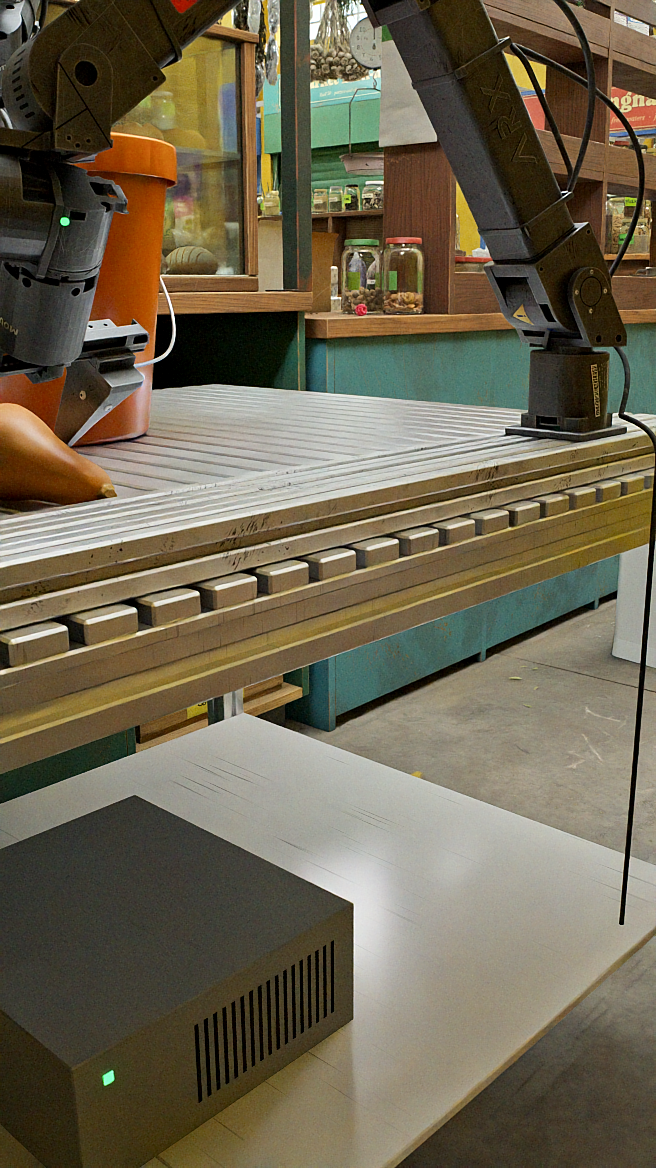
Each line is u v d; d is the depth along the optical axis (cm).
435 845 134.5
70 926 94.9
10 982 86.9
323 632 61.3
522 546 74.8
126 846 108.8
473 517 69.5
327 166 983.7
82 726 49.8
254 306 189.5
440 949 113.0
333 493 60.6
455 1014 102.7
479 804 145.2
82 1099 78.2
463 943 114.1
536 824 139.6
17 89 58.8
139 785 151.1
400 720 234.6
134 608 49.7
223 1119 89.3
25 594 47.1
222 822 140.6
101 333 70.9
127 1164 82.9
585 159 266.8
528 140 74.1
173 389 158.7
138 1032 81.3
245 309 188.0
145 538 50.8
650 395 318.9
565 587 298.0
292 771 155.5
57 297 62.7
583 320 78.3
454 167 76.5
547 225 76.5
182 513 55.4
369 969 109.7
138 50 59.2
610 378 297.7
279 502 58.1
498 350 252.8
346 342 211.4
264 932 94.1
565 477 77.8
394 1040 99.1
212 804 145.5
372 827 139.1
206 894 100.1
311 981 96.0
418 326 226.2
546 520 74.6
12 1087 84.9
